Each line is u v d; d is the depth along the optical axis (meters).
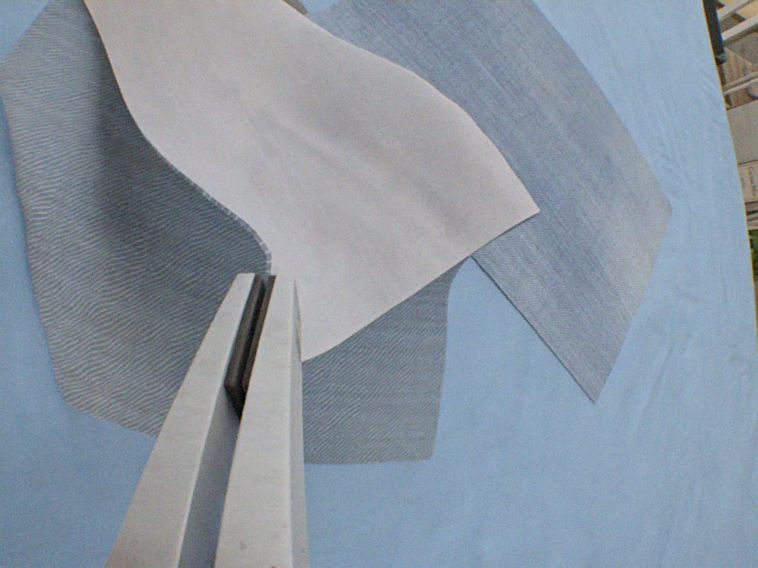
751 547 0.447
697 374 0.377
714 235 0.415
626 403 0.311
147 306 0.172
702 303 0.387
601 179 0.308
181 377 0.177
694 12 0.468
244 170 0.138
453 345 0.239
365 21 0.226
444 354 0.235
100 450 0.159
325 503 0.203
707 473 0.393
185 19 0.162
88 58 0.160
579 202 0.293
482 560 0.243
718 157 0.446
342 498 0.207
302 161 0.149
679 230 0.368
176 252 0.179
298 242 0.132
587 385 0.286
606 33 0.345
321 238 0.136
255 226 0.118
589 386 0.287
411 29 0.240
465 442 0.240
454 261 0.143
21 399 0.145
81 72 0.158
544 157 0.280
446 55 0.250
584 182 0.297
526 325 0.264
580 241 0.290
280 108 0.157
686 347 0.364
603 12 0.349
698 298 0.382
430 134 0.149
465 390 0.241
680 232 0.369
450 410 0.236
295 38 0.167
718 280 0.413
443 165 0.148
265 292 0.094
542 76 0.288
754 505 0.459
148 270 0.173
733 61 2.175
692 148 0.406
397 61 0.233
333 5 0.215
